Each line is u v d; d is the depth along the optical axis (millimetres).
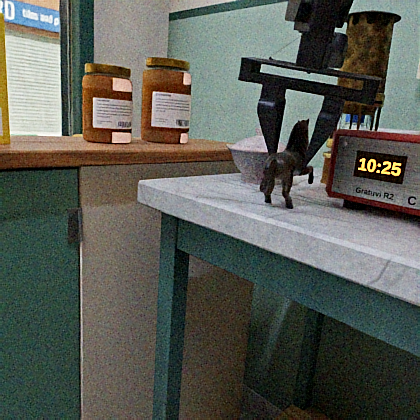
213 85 1202
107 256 600
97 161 539
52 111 12107
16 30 10869
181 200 498
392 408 921
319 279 409
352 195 460
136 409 720
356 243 343
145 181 556
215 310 819
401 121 830
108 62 1236
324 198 538
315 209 465
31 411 569
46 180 508
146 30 1261
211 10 1169
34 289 530
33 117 11759
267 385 1193
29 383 557
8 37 10815
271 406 1186
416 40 791
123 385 684
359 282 342
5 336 517
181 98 713
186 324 765
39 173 500
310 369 1009
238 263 489
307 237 372
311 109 976
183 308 615
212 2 1164
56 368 583
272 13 1022
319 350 1045
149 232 647
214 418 909
